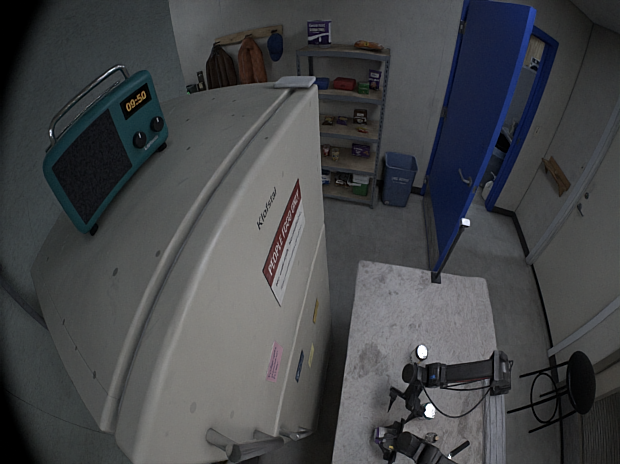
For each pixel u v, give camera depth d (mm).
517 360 1618
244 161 302
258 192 311
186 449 147
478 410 794
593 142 1159
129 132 232
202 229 225
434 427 771
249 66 1861
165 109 486
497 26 880
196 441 167
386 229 2473
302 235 580
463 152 1538
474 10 1140
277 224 402
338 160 2403
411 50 1702
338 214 2567
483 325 1042
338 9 1534
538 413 1286
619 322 782
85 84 233
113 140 203
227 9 1501
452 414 797
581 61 1089
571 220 1583
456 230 1659
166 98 607
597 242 1191
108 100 171
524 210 2431
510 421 1305
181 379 160
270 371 416
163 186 265
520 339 1736
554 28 1047
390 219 2562
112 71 170
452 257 2294
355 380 896
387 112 2189
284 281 469
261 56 1790
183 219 228
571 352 1278
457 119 1665
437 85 1877
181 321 168
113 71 172
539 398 1367
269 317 403
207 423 195
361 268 1228
